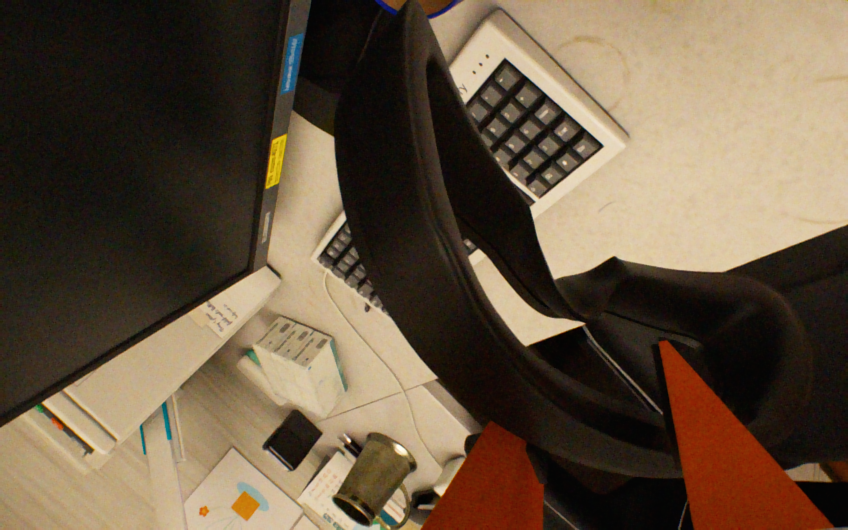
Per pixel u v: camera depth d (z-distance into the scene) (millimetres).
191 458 1080
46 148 310
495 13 400
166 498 790
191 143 399
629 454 141
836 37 319
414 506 1043
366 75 117
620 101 410
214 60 358
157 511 866
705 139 395
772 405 169
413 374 800
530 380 119
